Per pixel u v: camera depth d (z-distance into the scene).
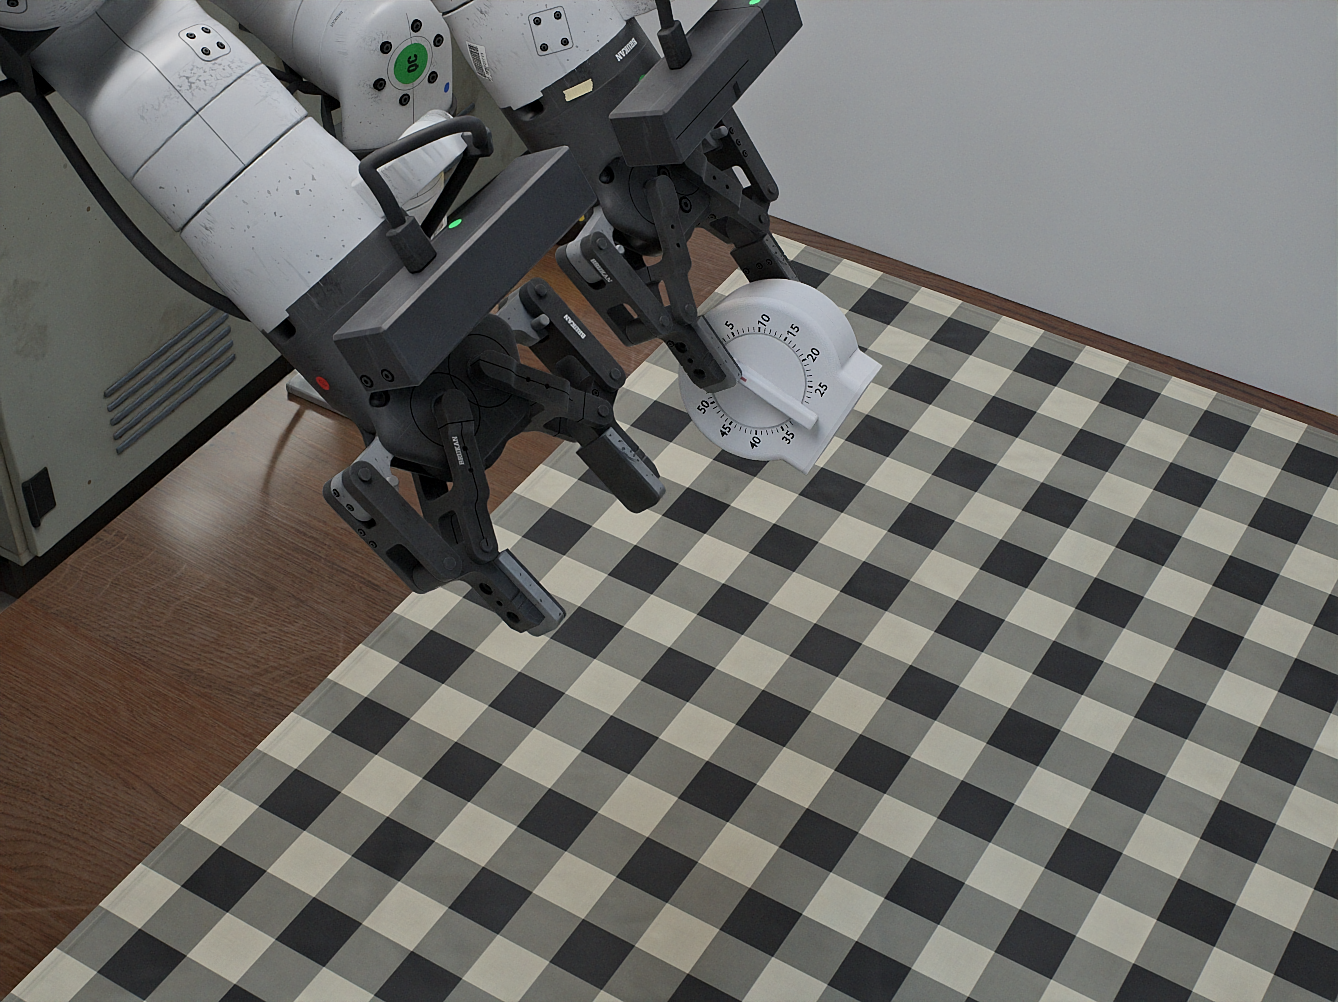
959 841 1.259
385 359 0.735
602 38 0.921
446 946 1.197
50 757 1.299
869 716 1.334
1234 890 1.235
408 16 1.342
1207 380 1.595
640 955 1.195
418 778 1.290
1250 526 1.472
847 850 1.253
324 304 0.790
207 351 2.582
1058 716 1.336
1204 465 1.520
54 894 1.222
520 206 0.777
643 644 1.378
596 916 1.215
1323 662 1.375
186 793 1.280
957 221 1.650
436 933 1.204
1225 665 1.371
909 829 1.266
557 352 0.875
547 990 1.176
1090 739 1.322
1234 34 1.429
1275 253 1.512
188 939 1.198
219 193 0.783
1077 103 1.528
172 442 2.587
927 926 1.213
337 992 1.173
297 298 0.790
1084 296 1.626
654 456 1.519
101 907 1.214
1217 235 1.530
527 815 1.270
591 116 0.926
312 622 1.390
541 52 0.915
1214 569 1.439
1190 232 1.540
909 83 1.597
